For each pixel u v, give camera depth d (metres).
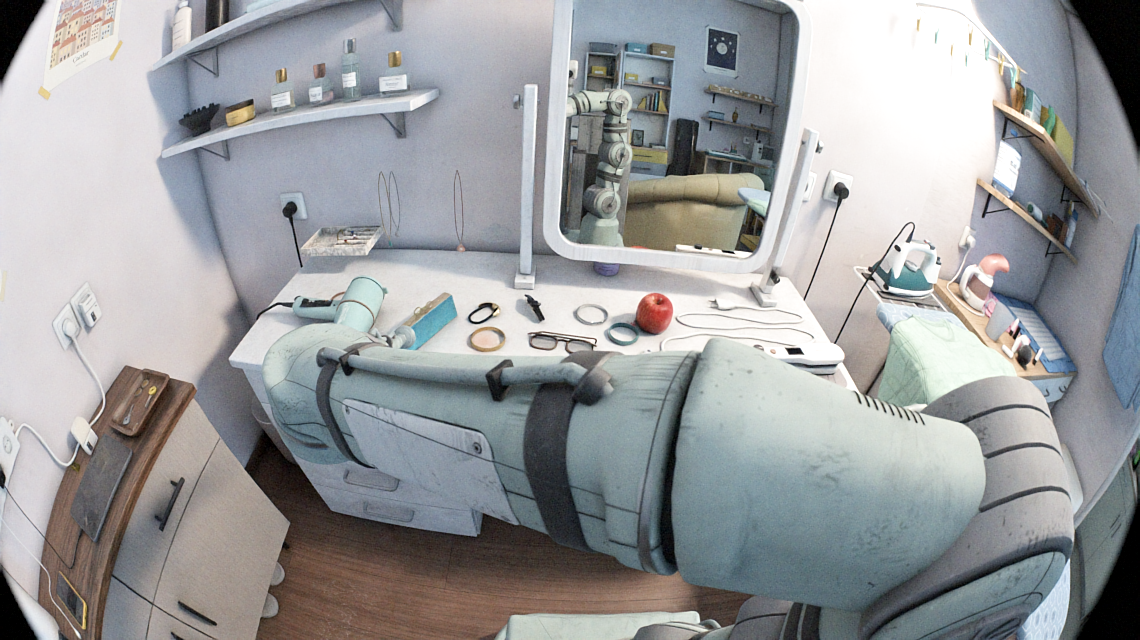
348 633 0.898
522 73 0.815
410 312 0.864
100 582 0.242
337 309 0.758
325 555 1.091
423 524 1.118
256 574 0.805
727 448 0.095
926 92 0.689
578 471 0.121
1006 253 0.933
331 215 1.033
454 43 0.768
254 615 0.737
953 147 0.764
